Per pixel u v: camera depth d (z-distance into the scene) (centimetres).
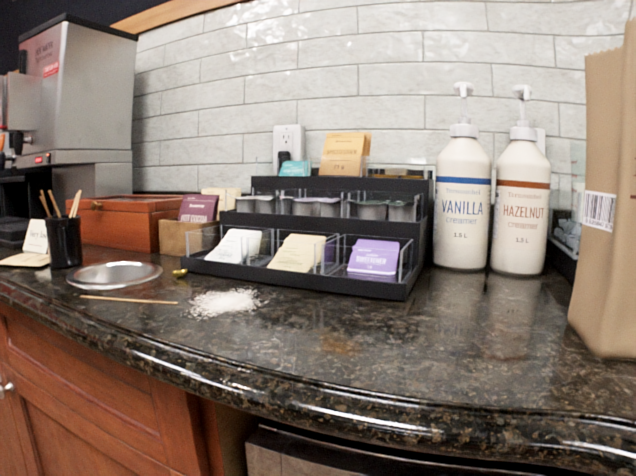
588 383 23.5
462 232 59.7
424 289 51.2
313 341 34.9
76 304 40.6
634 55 23.4
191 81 102.0
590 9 61.0
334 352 32.7
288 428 40.3
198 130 103.3
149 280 52.9
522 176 54.3
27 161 85.1
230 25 94.9
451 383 26.6
